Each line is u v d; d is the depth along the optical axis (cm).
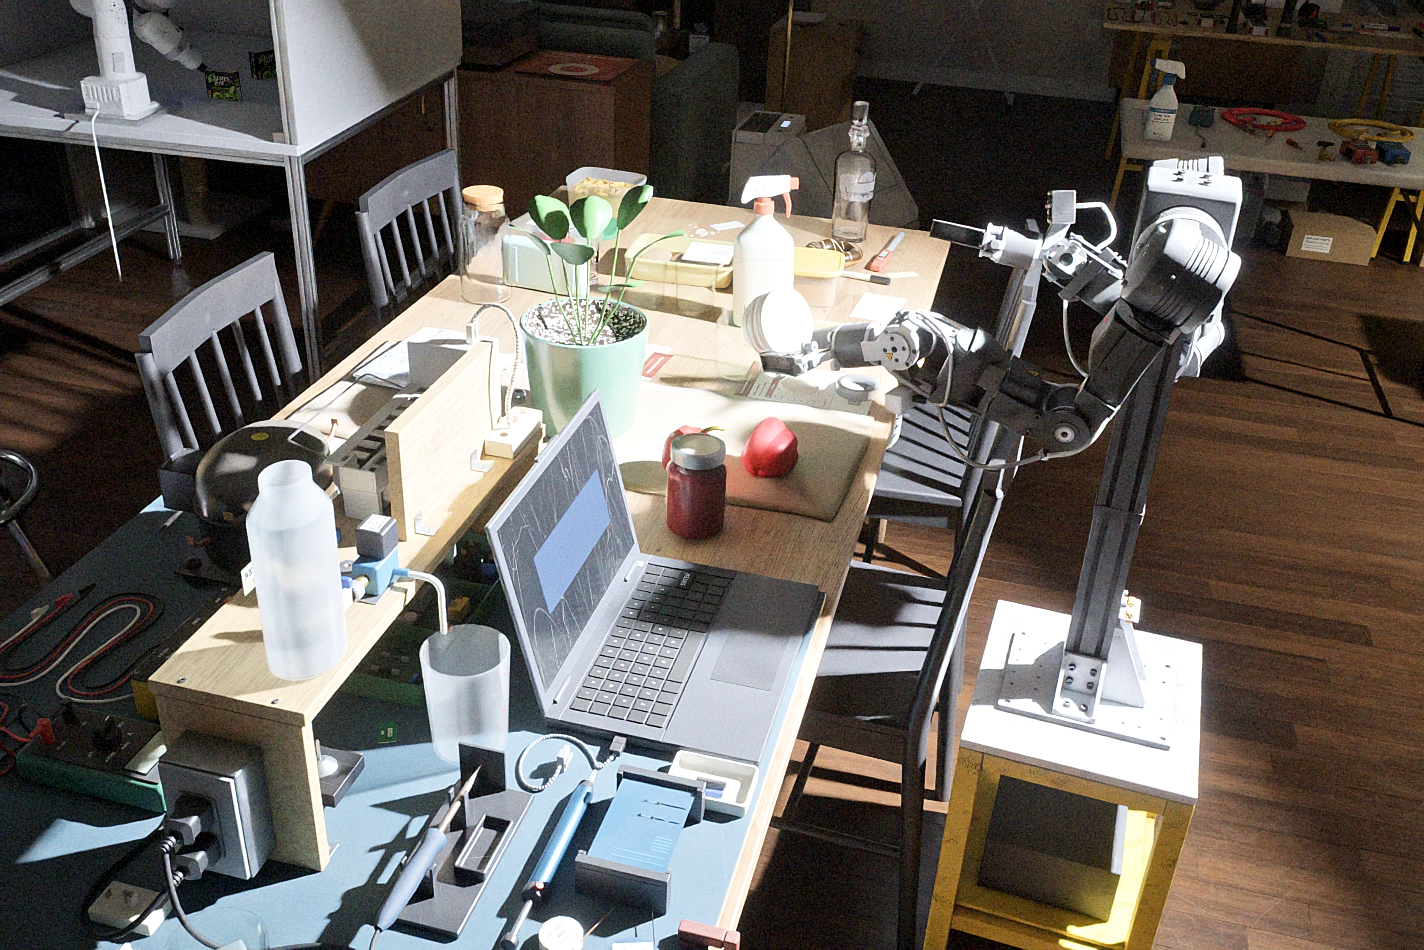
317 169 452.3
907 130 650.8
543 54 440.1
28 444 339.8
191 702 113.2
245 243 473.7
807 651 152.1
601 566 152.8
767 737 135.9
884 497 248.6
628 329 197.9
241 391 371.3
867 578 220.8
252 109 336.7
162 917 113.5
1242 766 252.1
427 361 151.3
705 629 151.7
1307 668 280.2
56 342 394.1
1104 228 531.3
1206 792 245.3
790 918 214.9
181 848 112.0
